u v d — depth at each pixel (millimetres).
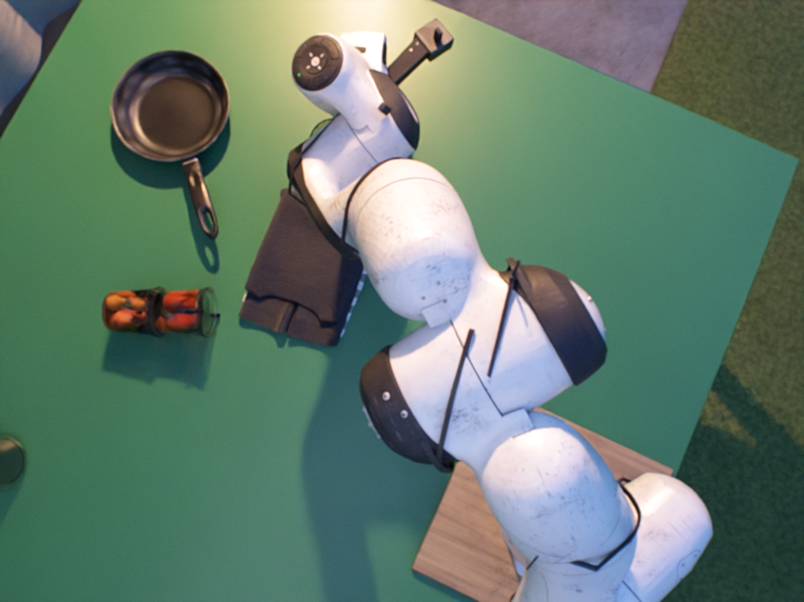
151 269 1134
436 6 1203
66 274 1134
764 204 1148
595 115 1172
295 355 1113
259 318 1112
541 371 528
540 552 560
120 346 1116
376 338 1116
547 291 532
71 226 1146
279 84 1182
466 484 1070
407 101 855
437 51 932
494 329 532
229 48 1192
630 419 1096
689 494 712
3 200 1153
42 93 1182
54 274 1134
